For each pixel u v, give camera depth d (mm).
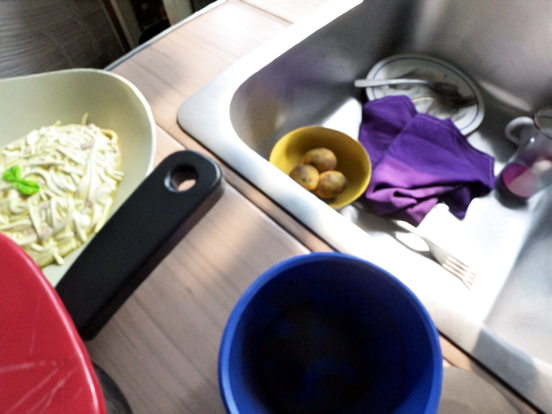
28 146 229
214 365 189
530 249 356
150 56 336
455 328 191
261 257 221
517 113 486
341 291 161
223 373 103
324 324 194
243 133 343
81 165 218
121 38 1518
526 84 458
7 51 1269
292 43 335
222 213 239
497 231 393
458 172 422
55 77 252
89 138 238
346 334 190
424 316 111
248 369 150
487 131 476
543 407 171
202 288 212
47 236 195
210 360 190
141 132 224
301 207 236
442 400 161
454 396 161
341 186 386
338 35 391
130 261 127
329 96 467
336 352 186
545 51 424
